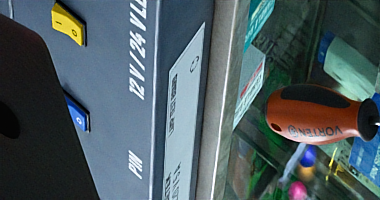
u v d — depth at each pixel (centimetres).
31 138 5.2
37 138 5.2
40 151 5.2
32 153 5.1
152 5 47.4
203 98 59.8
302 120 53.6
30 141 5.2
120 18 50.1
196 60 55.4
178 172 61.9
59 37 55.8
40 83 5.7
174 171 61.0
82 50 54.8
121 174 60.5
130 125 56.0
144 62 51.0
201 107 60.3
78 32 53.1
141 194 60.1
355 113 51.6
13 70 5.5
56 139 5.4
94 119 58.7
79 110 58.8
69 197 5.1
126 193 61.5
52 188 5.0
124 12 49.5
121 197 62.4
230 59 56.4
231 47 55.6
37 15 56.1
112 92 55.2
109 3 50.0
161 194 60.8
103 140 59.5
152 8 47.6
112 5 49.9
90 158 62.2
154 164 57.0
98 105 57.3
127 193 61.4
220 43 56.0
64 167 5.3
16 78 5.5
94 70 55.2
